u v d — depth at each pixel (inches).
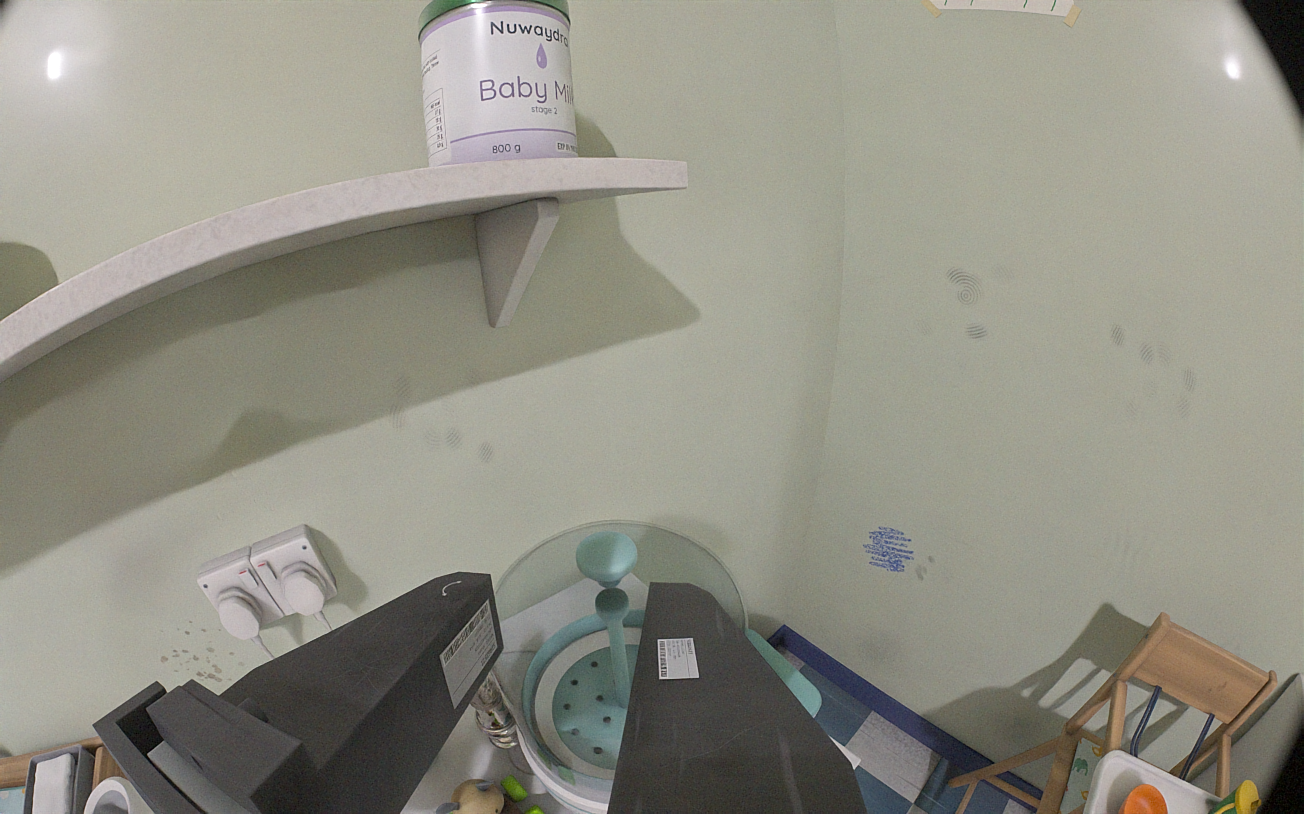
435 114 9.97
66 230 5.79
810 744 1.98
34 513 6.46
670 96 19.06
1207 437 11.19
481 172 8.69
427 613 3.59
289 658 2.66
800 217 28.43
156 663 11.14
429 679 3.03
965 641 31.83
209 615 12.98
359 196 7.32
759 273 27.47
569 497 23.81
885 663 41.04
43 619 6.50
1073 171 15.64
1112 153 12.61
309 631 16.46
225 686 13.81
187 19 5.81
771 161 24.90
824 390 38.28
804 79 24.32
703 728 2.25
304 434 14.48
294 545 14.22
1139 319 14.81
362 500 16.77
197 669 12.71
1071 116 13.97
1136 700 15.13
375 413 16.13
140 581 10.52
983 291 24.67
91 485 8.59
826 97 26.33
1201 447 11.70
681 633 3.28
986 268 23.89
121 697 9.55
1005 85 16.84
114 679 9.35
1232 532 9.03
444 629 3.39
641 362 23.81
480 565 21.61
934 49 19.60
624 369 23.26
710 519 33.08
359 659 2.81
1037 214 19.14
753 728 2.19
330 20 9.39
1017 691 26.72
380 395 16.05
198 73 7.24
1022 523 25.83
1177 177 9.00
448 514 19.61
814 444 40.43
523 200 12.00
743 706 2.40
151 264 4.94
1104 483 19.21
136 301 6.69
